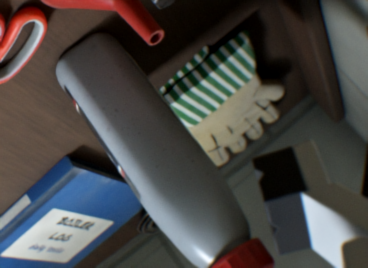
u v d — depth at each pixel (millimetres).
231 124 741
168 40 594
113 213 785
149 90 491
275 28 679
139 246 967
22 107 561
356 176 836
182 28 591
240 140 789
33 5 474
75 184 679
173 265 930
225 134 756
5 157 606
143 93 487
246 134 804
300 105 911
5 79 503
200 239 428
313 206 122
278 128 917
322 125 884
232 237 424
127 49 573
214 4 587
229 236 424
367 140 819
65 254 809
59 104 585
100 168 711
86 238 802
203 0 574
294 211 128
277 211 128
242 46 621
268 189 129
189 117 674
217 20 610
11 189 656
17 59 500
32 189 669
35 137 606
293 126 906
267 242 871
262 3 628
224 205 430
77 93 513
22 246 730
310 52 658
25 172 644
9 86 531
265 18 652
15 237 704
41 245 753
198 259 434
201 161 449
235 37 626
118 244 920
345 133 863
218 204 430
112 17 529
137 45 576
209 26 611
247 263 410
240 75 659
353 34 535
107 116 489
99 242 834
